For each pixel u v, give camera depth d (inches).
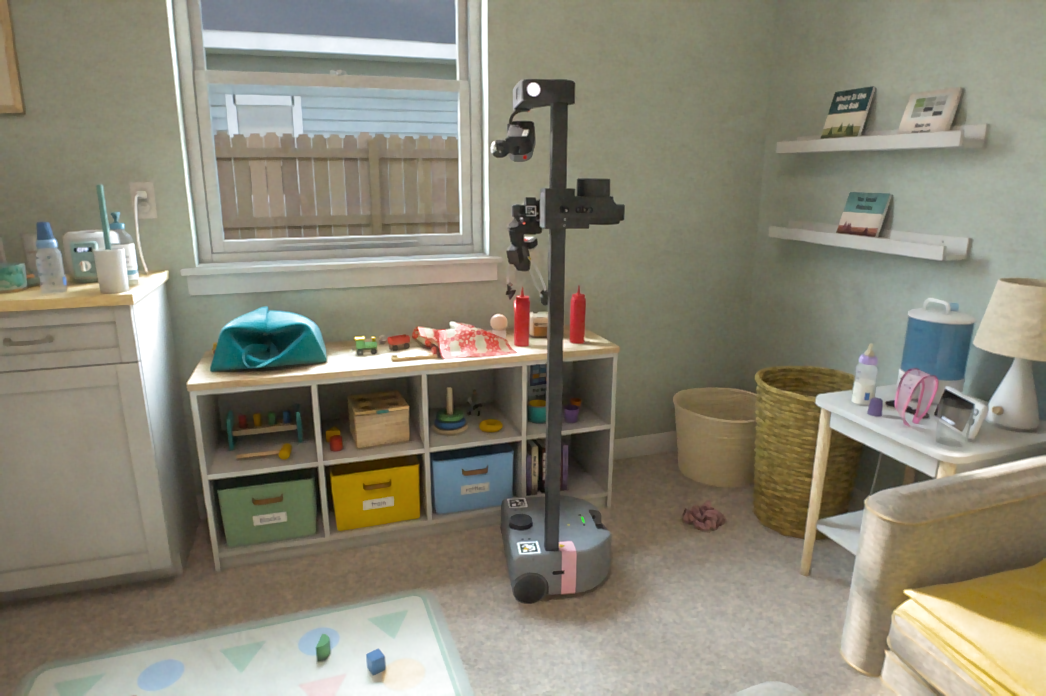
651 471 103.46
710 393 108.43
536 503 80.59
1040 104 62.69
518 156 62.80
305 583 74.26
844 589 73.14
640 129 95.37
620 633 66.28
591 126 92.84
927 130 73.13
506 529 75.82
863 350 87.13
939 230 74.80
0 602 69.39
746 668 61.27
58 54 70.59
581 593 72.82
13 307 59.48
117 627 66.14
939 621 41.68
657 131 96.32
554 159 59.67
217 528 76.23
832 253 91.12
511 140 62.07
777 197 101.08
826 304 93.00
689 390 107.36
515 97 61.52
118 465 66.84
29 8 68.65
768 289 104.90
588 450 96.87
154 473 67.94
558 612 69.58
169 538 70.88
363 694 57.67
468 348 81.32
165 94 75.00
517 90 61.10
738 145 101.33
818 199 92.83
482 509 86.36
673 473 102.75
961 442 58.35
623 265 99.99
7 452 63.08
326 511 78.56
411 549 81.42
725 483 97.66
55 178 73.45
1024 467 49.58
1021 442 58.23
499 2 84.57
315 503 79.98
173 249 79.38
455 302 92.80
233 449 79.51
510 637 65.69
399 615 68.47
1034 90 63.11
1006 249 67.36
